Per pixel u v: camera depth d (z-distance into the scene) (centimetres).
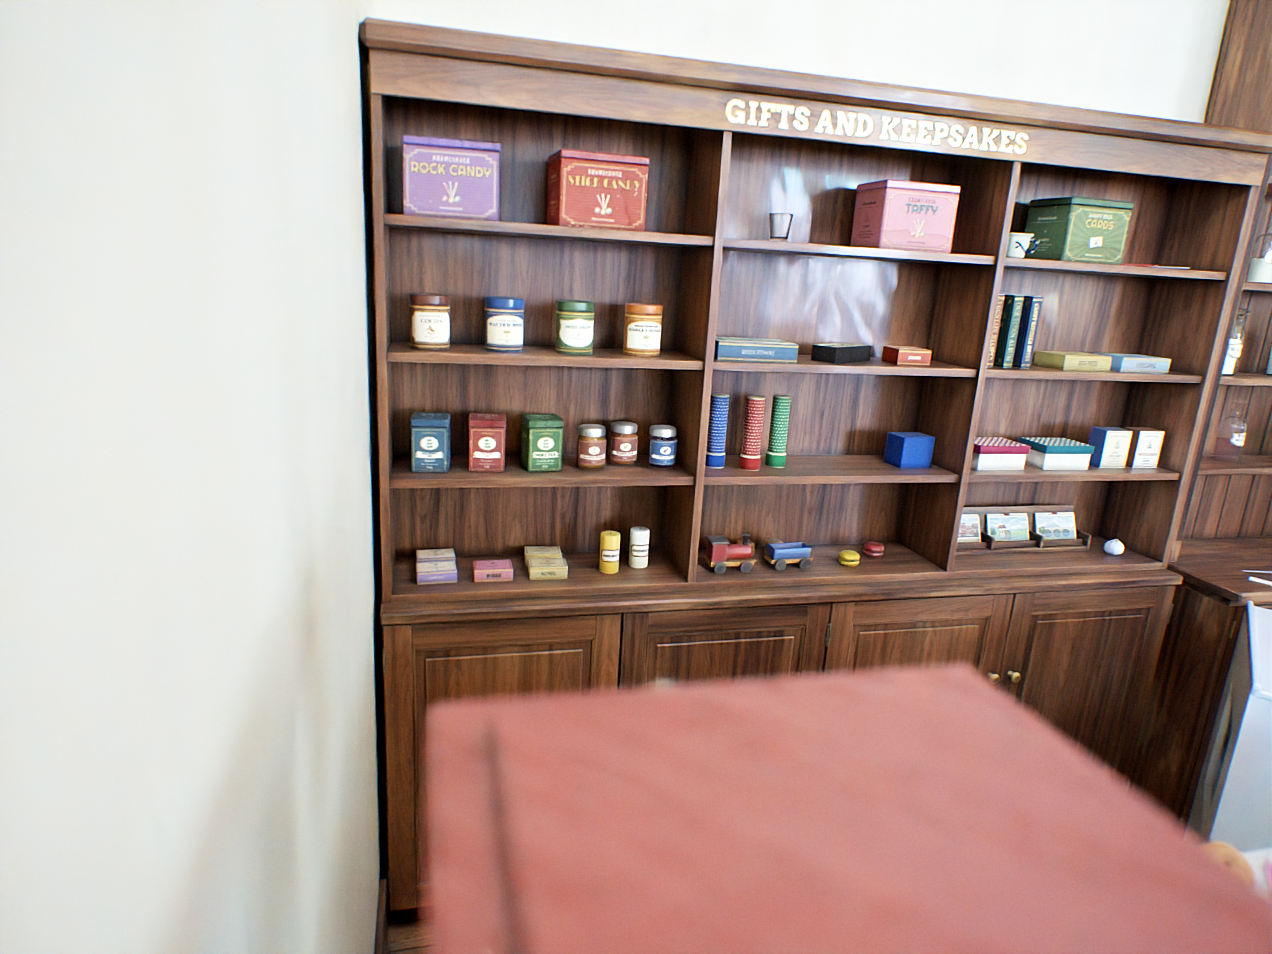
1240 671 198.3
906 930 34.9
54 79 27.0
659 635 197.8
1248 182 208.9
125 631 32.9
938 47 208.7
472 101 160.1
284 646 69.2
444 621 182.1
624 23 189.1
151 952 35.6
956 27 208.4
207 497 45.3
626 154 194.0
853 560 217.7
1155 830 44.3
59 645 27.0
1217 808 181.1
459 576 196.3
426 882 200.2
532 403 204.2
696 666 202.6
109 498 31.4
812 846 39.7
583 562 210.3
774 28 197.6
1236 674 204.9
